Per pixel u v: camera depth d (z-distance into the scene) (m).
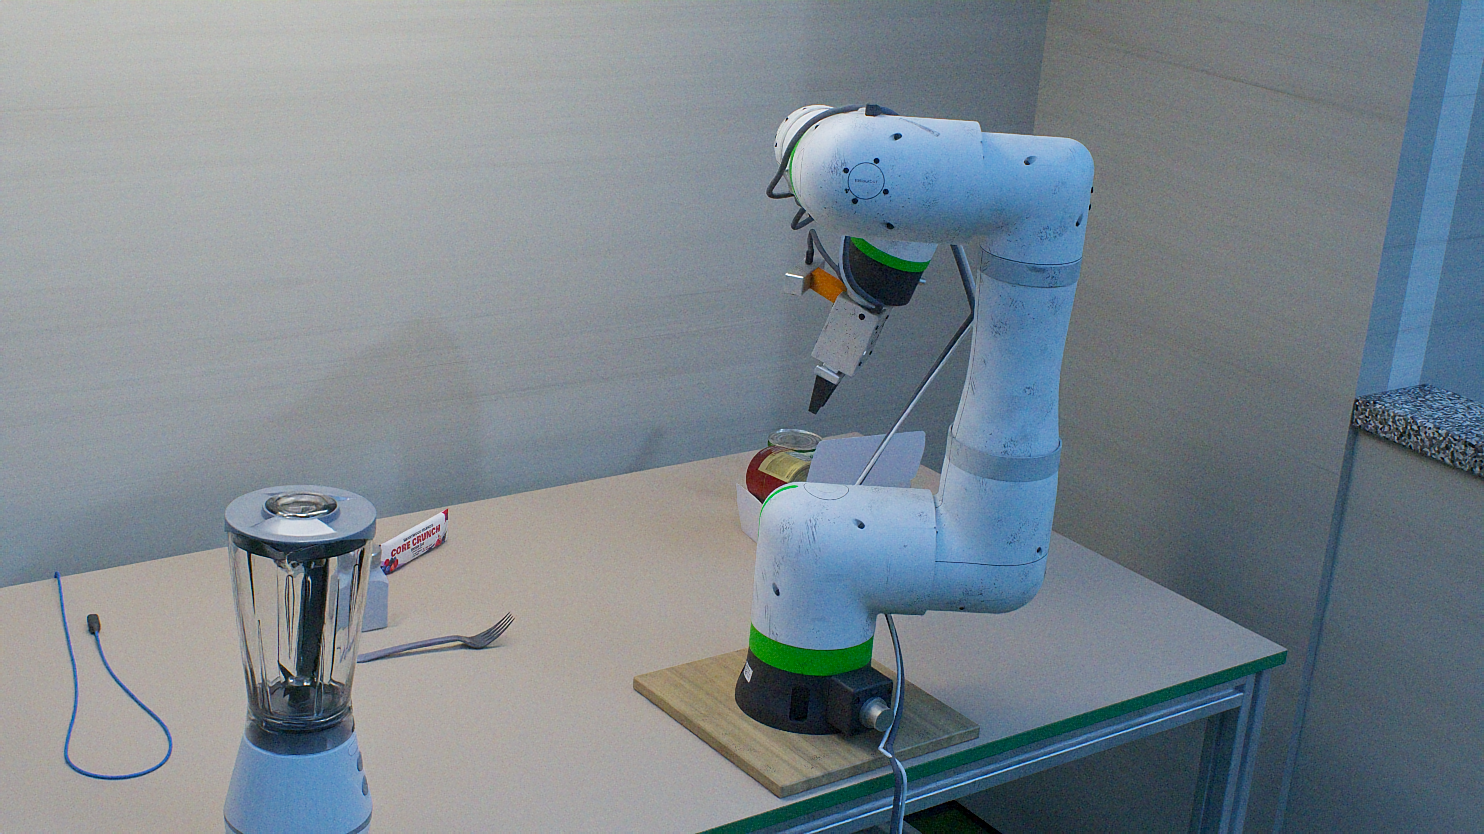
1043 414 2.115
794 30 2.976
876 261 2.491
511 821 2.012
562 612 2.470
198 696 2.203
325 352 2.709
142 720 2.144
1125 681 2.410
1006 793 3.577
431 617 2.430
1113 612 2.595
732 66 2.934
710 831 2.029
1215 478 3.081
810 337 3.179
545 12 2.735
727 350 3.094
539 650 2.369
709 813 2.055
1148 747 3.273
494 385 2.876
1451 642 2.792
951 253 3.292
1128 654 2.481
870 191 2.000
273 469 2.720
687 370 3.063
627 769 2.126
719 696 2.262
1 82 2.361
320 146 2.612
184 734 2.124
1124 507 3.248
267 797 1.828
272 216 2.605
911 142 2.007
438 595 2.489
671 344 3.030
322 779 1.833
